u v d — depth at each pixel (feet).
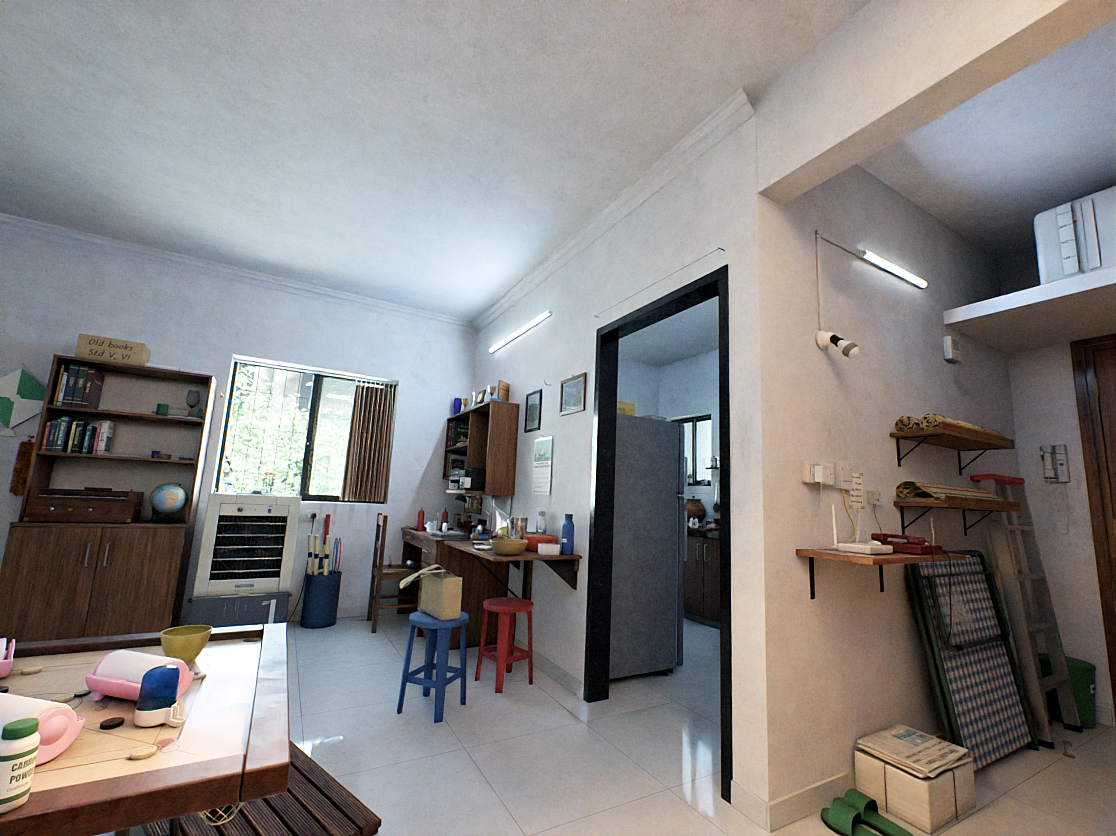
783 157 6.167
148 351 11.515
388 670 9.485
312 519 13.078
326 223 10.406
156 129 7.852
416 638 11.649
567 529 9.143
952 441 7.640
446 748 6.678
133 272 11.824
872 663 6.593
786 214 6.750
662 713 8.112
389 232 10.650
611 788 5.925
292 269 12.683
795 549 6.041
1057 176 7.975
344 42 6.171
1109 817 5.803
